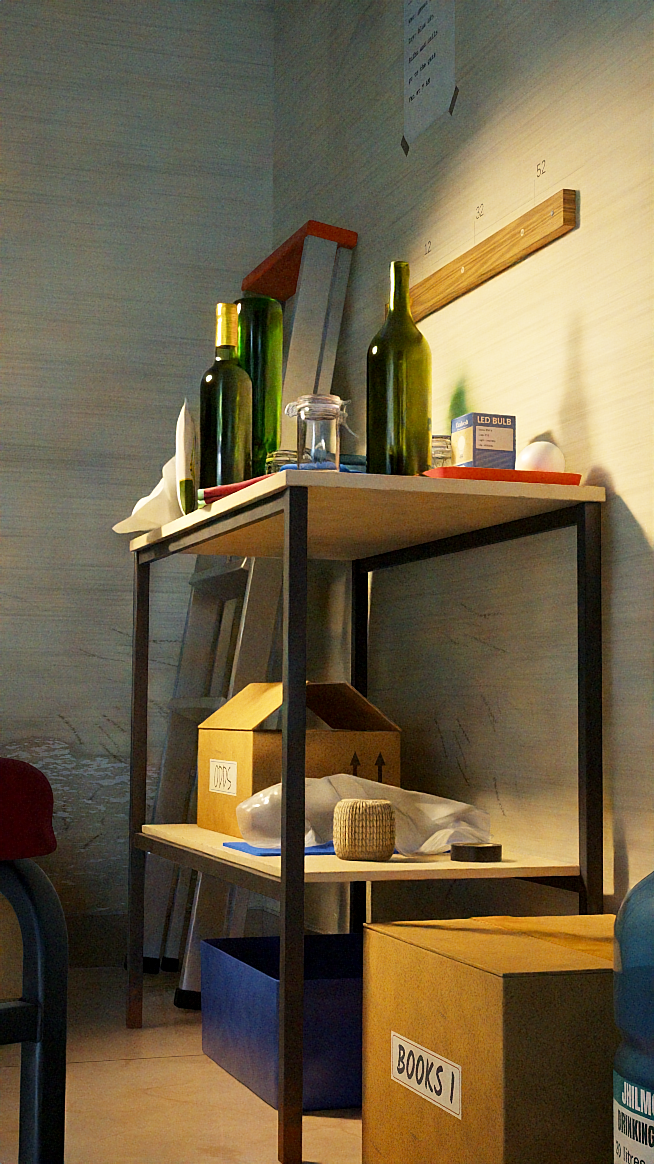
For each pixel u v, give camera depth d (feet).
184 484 7.952
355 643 8.956
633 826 6.298
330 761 7.604
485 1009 4.846
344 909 9.370
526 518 7.020
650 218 6.329
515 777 7.299
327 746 7.605
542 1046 4.763
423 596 8.394
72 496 10.629
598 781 6.408
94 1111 6.679
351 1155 6.045
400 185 8.902
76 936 10.398
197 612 10.392
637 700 6.301
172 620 10.778
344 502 6.573
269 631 9.163
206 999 7.738
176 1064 7.577
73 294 10.728
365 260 9.395
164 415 10.862
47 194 10.723
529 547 7.241
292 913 5.979
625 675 6.395
